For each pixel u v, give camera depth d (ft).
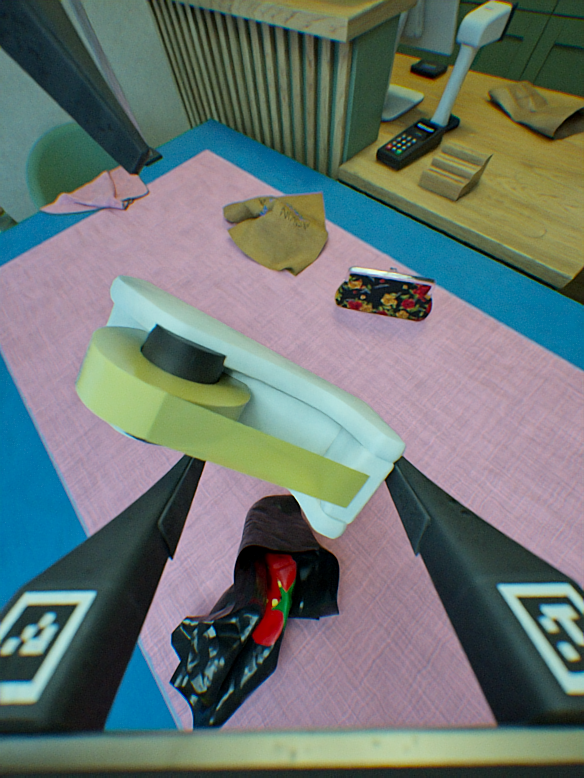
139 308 0.329
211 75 2.716
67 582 0.222
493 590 0.213
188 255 1.948
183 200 2.238
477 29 1.816
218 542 1.169
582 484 1.126
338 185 2.125
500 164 2.069
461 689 0.914
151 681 1.004
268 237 1.766
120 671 0.216
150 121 4.214
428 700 0.911
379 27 1.711
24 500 1.332
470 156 1.863
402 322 1.539
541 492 1.128
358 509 0.376
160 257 1.972
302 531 0.994
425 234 1.813
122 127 0.272
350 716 0.913
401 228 1.859
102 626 0.202
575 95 4.079
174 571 1.140
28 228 2.297
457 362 1.405
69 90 0.256
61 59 0.237
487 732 0.165
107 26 3.349
